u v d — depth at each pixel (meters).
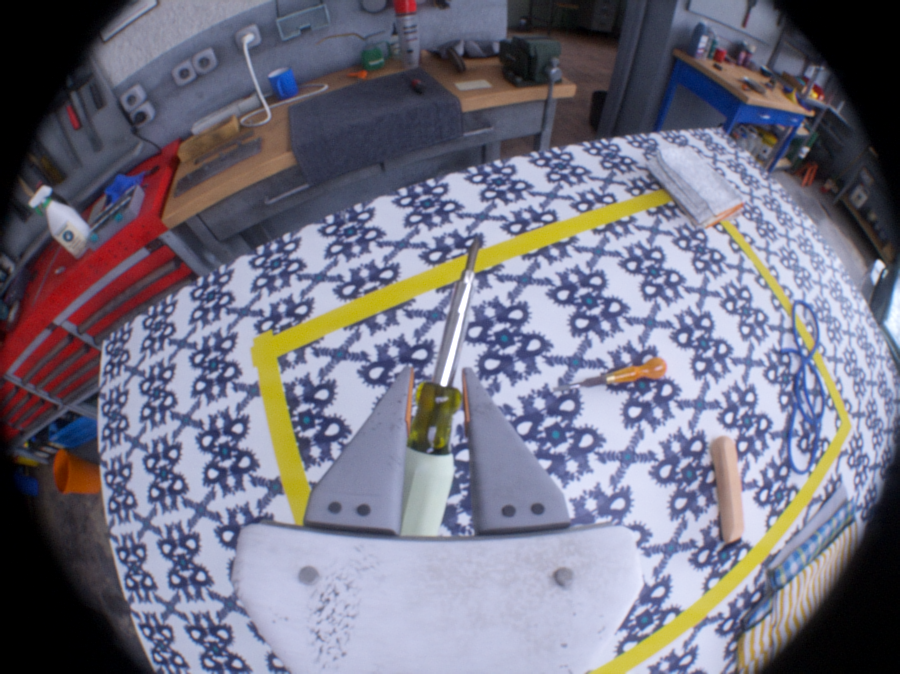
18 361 0.554
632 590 0.070
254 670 0.256
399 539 0.096
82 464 0.999
